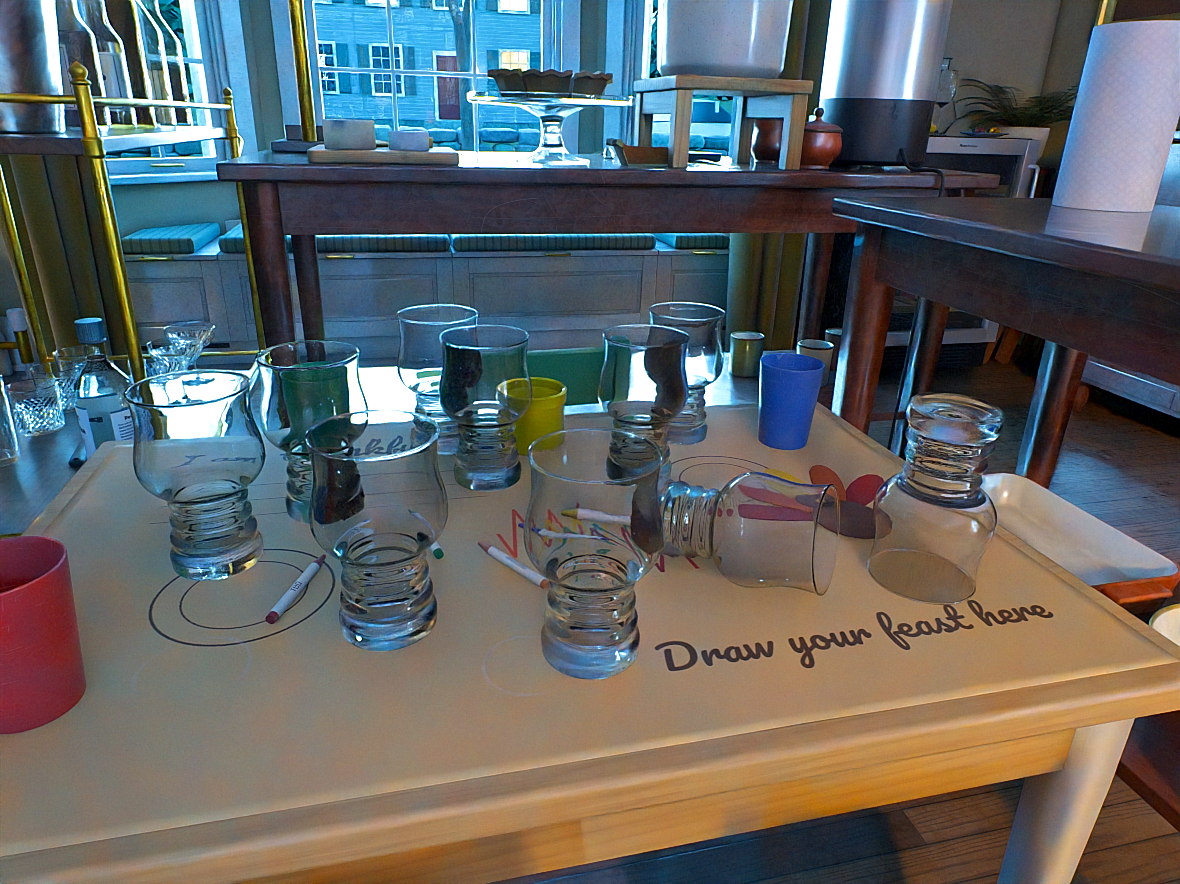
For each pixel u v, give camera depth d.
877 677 0.538
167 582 0.621
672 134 1.366
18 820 0.411
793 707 0.507
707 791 0.467
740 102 1.593
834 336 1.931
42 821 0.411
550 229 1.361
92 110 0.871
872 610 0.612
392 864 0.482
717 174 1.355
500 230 1.342
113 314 2.499
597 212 1.370
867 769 0.556
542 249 2.967
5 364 2.651
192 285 2.725
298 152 1.532
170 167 2.915
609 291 3.095
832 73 1.531
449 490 0.788
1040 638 0.584
